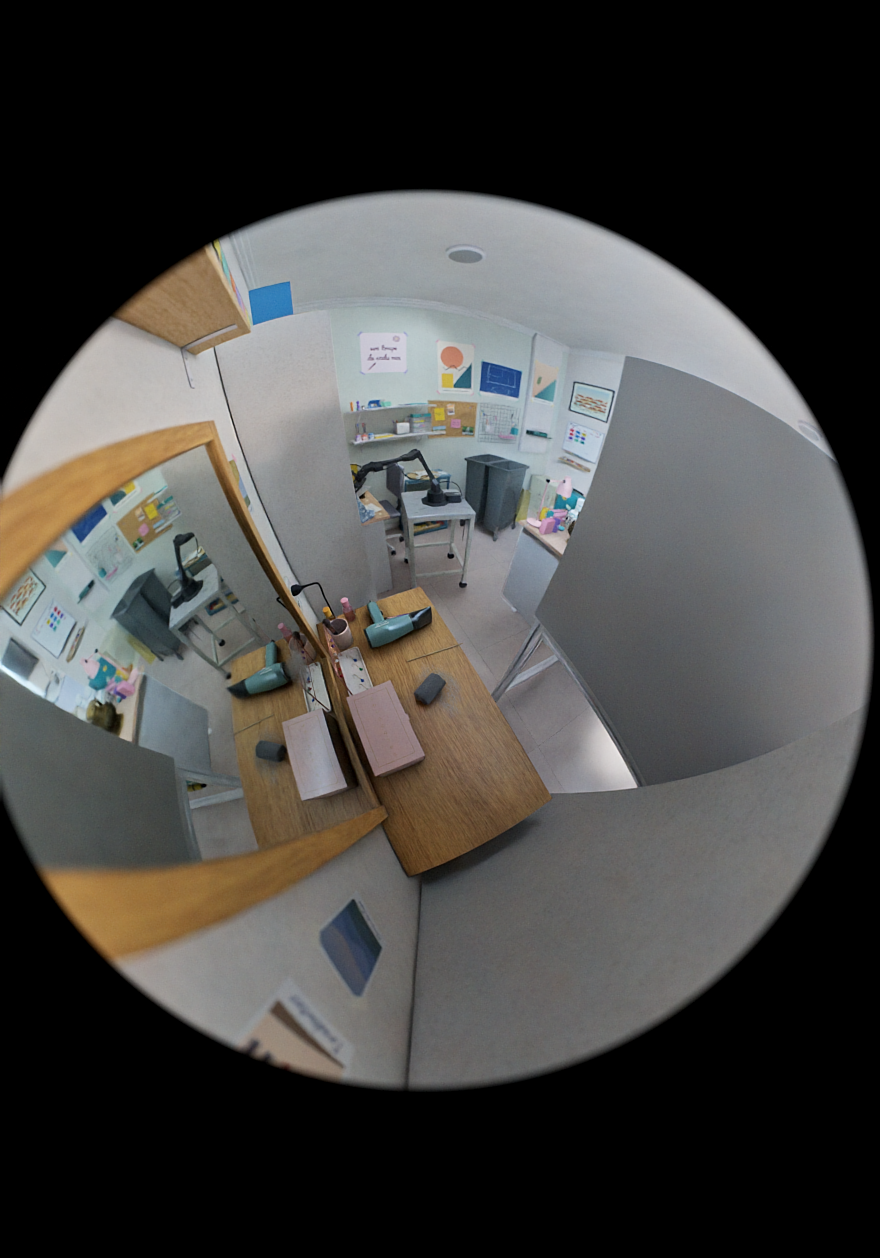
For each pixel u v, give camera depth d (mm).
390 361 1151
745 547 131
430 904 336
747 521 110
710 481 146
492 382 1536
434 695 669
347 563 824
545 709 1478
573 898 173
